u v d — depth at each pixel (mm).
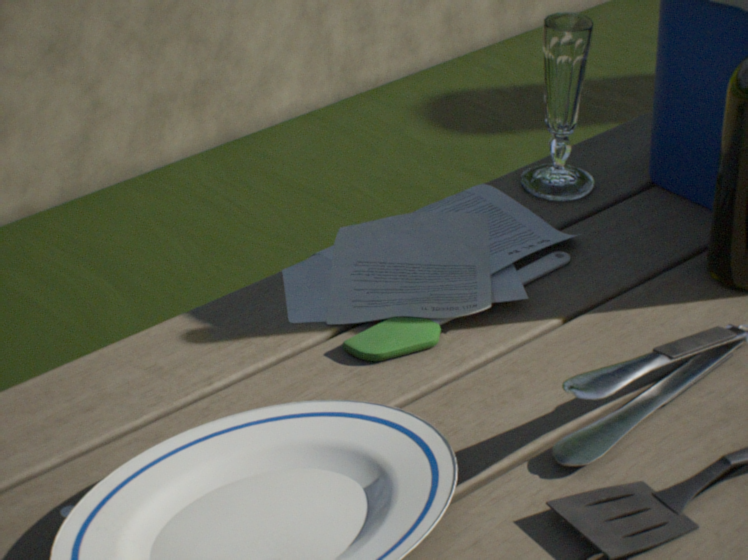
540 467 1471
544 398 1555
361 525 1395
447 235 1790
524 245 1778
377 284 1710
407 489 1410
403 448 1453
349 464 1453
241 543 1375
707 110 1800
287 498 1422
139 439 1497
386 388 1566
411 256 1754
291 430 1473
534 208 1846
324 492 1430
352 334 1639
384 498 1412
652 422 1527
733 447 1498
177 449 1444
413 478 1421
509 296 1674
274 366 1593
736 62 1751
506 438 1504
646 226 1817
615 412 1527
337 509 1411
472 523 1408
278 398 1551
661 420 1530
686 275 1734
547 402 1550
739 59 1747
